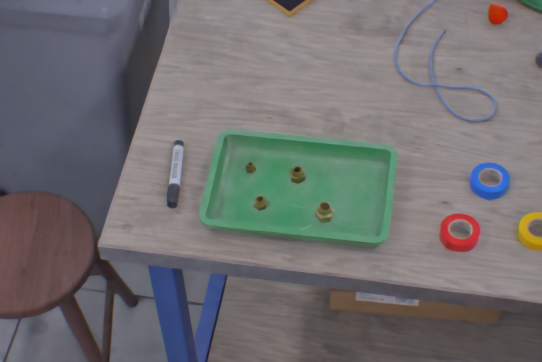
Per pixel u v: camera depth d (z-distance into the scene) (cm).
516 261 173.2
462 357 230.1
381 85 196.9
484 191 179.4
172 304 197.7
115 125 235.7
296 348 232.4
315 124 191.6
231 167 185.7
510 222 177.8
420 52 201.6
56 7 206.5
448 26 205.5
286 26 206.7
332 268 173.2
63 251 219.8
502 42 202.6
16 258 219.2
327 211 176.7
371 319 236.2
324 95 195.8
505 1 209.1
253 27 206.7
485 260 173.4
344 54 201.8
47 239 221.8
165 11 256.1
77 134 240.4
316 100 195.1
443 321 235.5
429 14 207.6
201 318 239.5
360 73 198.8
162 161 187.4
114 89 226.4
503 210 179.3
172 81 198.8
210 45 204.1
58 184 257.6
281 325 235.9
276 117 192.9
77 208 226.0
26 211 226.1
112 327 260.9
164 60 202.1
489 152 186.8
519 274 171.7
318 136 189.9
